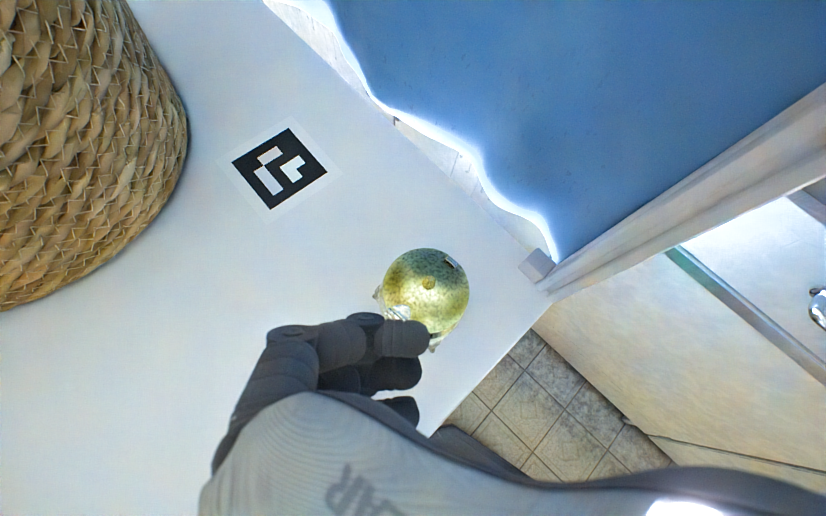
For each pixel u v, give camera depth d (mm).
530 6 188
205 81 324
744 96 136
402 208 301
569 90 186
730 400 588
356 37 298
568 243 270
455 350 268
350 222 293
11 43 148
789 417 519
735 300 447
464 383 261
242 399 76
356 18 279
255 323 263
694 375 611
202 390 246
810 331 405
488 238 299
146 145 233
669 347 608
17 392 237
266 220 288
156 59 250
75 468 226
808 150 110
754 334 464
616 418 1023
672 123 167
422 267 217
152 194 255
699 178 136
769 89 128
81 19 176
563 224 273
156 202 262
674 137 168
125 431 235
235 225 285
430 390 258
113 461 229
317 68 339
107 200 222
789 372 465
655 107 170
